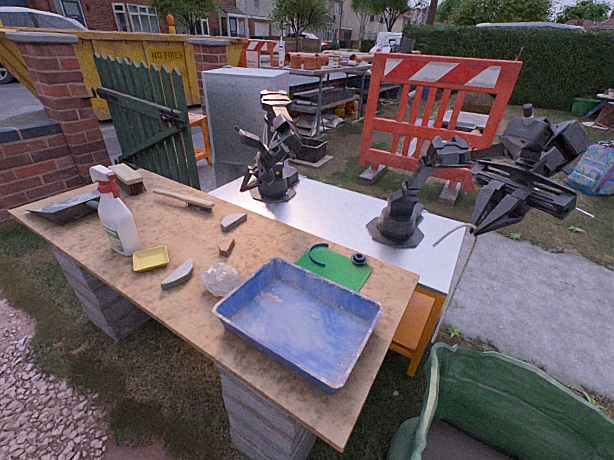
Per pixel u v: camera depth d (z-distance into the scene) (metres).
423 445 0.539
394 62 2.244
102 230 0.947
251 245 0.914
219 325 0.658
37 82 1.866
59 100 1.871
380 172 2.731
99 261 0.821
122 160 2.222
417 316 1.175
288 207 1.252
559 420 0.679
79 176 2.151
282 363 0.575
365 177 2.563
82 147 2.061
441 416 0.822
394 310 0.717
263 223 1.024
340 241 1.057
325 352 0.609
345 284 0.783
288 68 3.237
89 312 1.203
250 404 0.691
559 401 0.664
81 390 1.031
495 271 1.670
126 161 2.208
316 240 0.952
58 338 1.184
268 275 0.762
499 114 2.053
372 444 0.915
